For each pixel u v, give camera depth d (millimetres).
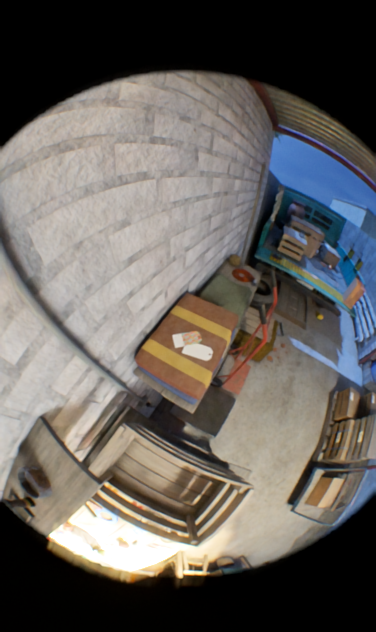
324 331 2071
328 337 2001
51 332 214
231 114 180
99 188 172
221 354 536
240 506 241
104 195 186
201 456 576
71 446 382
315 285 1482
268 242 1997
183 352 528
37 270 159
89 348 343
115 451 426
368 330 1600
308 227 1703
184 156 252
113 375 496
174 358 515
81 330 299
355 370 1605
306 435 1190
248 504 774
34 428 205
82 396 378
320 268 1777
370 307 1656
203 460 509
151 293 486
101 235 237
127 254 320
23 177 52
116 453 445
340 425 971
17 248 111
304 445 1119
